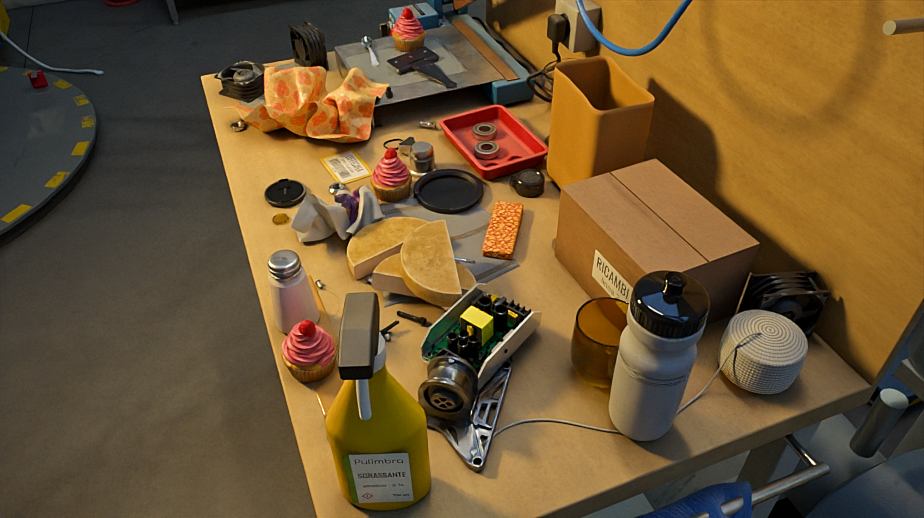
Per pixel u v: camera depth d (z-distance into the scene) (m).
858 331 0.804
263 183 1.138
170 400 1.881
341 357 0.522
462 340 0.807
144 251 2.346
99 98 3.148
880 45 0.684
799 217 0.844
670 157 1.058
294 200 1.086
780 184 0.859
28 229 2.449
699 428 0.770
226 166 1.177
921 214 0.690
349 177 1.142
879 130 0.710
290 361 0.812
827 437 1.112
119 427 1.820
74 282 2.239
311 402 0.809
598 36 0.842
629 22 1.066
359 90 1.237
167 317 2.113
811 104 0.782
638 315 0.642
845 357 0.833
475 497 0.715
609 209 0.871
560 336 0.876
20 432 1.815
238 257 2.312
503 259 0.985
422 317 0.892
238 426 1.814
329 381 0.831
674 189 0.899
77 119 2.863
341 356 0.522
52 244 2.385
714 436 0.762
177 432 1.804
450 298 0.857
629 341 0.682
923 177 0.678
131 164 2.741
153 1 3.990
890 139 0.701
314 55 1.394
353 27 3.659
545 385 0.819
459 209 1.063
